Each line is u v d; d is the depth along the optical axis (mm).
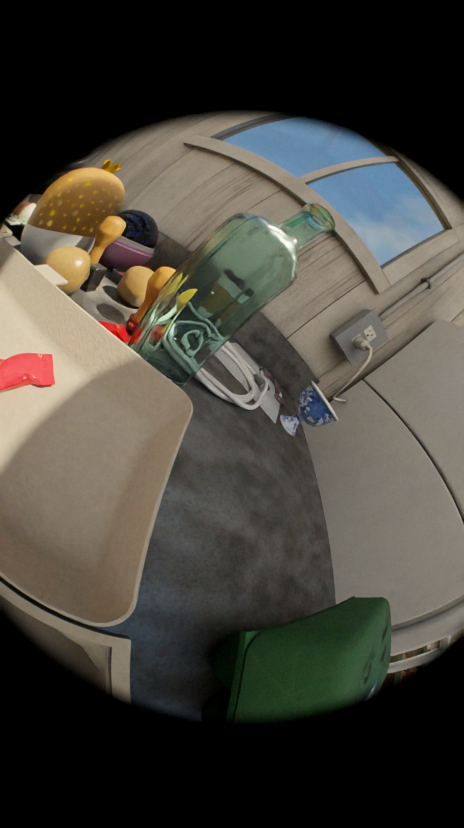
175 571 59
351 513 239
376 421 308
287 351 394
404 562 115
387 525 176
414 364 280
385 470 237
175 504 85
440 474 149
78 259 55
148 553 57
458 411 151
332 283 291
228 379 229
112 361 75
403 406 267
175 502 85
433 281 178
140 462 77
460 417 144
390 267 213
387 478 225
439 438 172
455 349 179
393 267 209
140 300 140
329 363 416
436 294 209
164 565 58
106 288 128
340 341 337
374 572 139
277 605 76
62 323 55
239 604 64
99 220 52
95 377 76
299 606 84
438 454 163
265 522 126
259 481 153
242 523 110
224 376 225
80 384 71
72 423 60
